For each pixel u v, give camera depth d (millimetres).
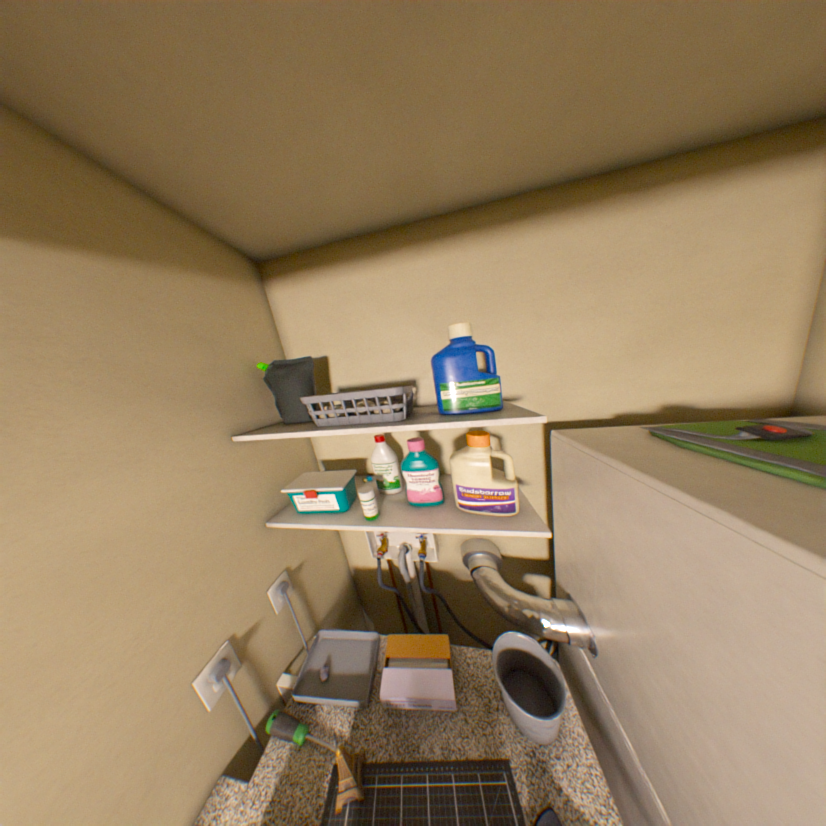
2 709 247
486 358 514
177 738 379
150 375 414
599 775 387
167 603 392
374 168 447
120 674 330
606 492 399
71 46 261
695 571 262
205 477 480
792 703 195
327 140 388
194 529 447
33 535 279
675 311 559
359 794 386
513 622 592
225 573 491
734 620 229
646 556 330
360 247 650
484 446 511
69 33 252
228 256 616
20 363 287
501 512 523
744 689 229
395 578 971
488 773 399
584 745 418
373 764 421
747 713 230
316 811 381
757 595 208
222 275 589
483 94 347
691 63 337
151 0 237
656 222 522
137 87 300
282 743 460
